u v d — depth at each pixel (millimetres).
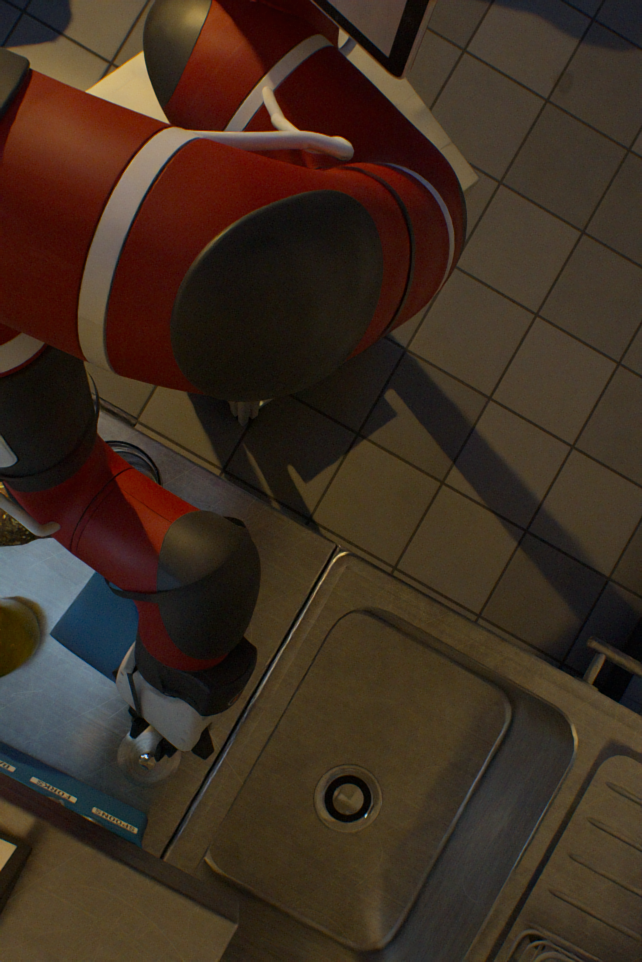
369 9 648
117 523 751
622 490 2053
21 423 589
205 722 913
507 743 1289
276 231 375
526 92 2052
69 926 528
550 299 2048
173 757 1070
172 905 533
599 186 2060
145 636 808
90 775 1071
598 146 2061
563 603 2040
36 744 1067
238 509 1087
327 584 1092
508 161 2046
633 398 2058
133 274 367
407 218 511
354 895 1292
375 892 1295
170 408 1988
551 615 2038
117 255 366
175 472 1083
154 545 745
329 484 2009
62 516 756
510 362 2040
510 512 2035
